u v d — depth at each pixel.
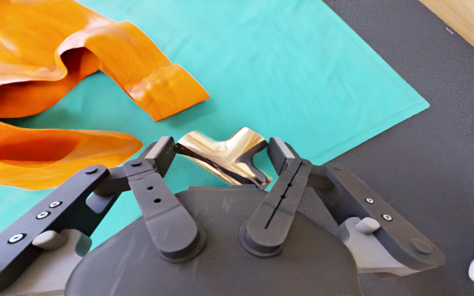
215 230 0.055
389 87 0.168
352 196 0.072
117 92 0.154
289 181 0.072
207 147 0.117
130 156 0.142
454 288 0.138
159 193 0.062
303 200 0.146
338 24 0.179
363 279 0.136
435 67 0.177
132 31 0.150
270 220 0.051
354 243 0.059
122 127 0.148
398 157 0.157
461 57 0.181
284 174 0.077
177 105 0.136
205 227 0.056
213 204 0.065
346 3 0.187
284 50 0.170
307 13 0.180
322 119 0.158
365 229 0.060
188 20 0.171
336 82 0.166
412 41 0.182
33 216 0.056
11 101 0.141
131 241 0.050
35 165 0.096
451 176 0.156
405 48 0.180
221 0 0.178
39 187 0.128
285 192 0.066
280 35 0.173
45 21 0.150
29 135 0.116
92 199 0.084
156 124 0.150
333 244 0.052
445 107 0.169
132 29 0.151
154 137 0.148
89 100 0.151
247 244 0.050
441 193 0.152
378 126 0.160
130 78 0.146
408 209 0.148
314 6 0.182
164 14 0.171
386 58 0.176
